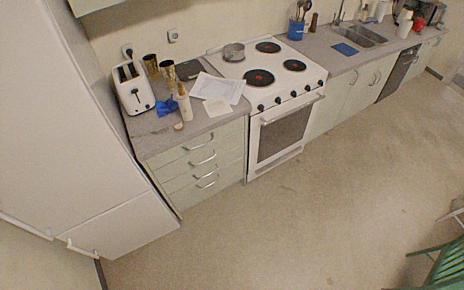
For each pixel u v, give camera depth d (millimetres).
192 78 1212
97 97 677
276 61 1345
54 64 453
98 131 669
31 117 496
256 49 1438
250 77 1219
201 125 1006
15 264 647
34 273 727
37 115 505
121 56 1119
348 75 1483
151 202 1131
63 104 537
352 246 1460
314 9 1610
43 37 396
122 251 1351
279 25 1563
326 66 1323
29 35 372
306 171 1890
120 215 1057
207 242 1526
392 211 1607
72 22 642
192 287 1323
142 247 1489
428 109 2418
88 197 840
